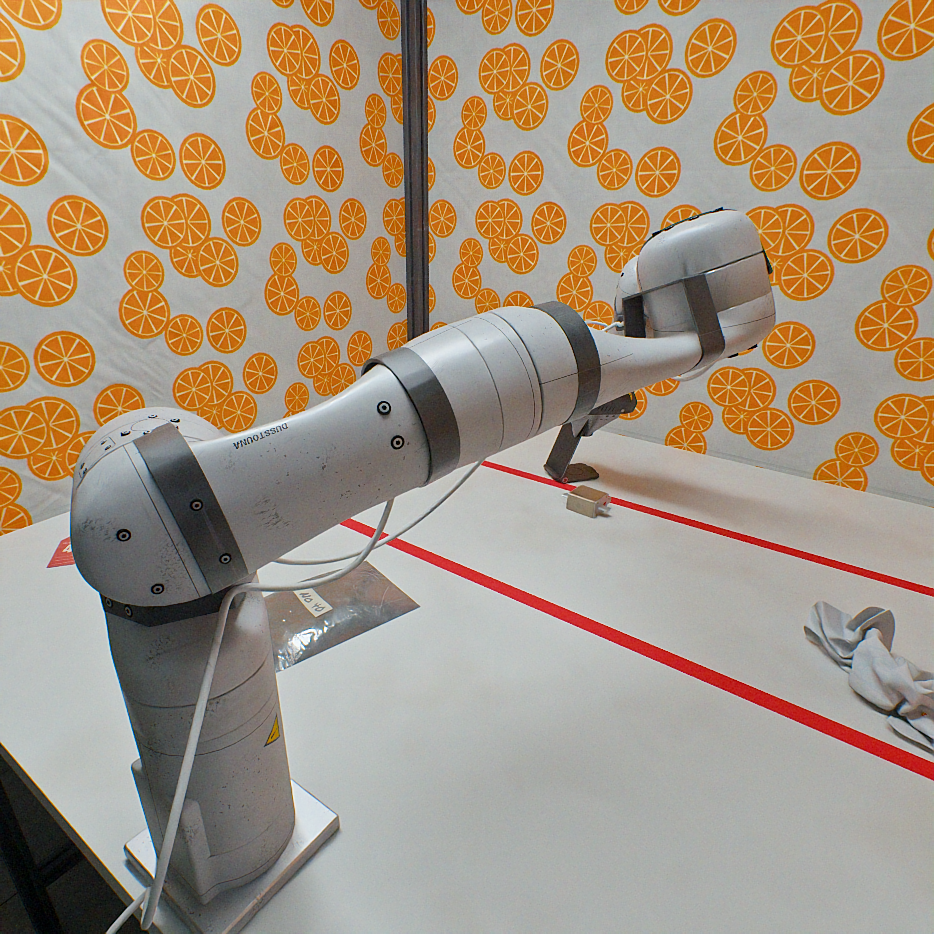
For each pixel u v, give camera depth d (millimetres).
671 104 1044
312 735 566
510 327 382
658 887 446
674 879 451
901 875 457
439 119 1308
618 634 704
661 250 454
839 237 967
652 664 660
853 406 1031
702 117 1023
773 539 908
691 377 614
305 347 1254
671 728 580
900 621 734
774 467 1138
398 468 355
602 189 1156
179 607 352
